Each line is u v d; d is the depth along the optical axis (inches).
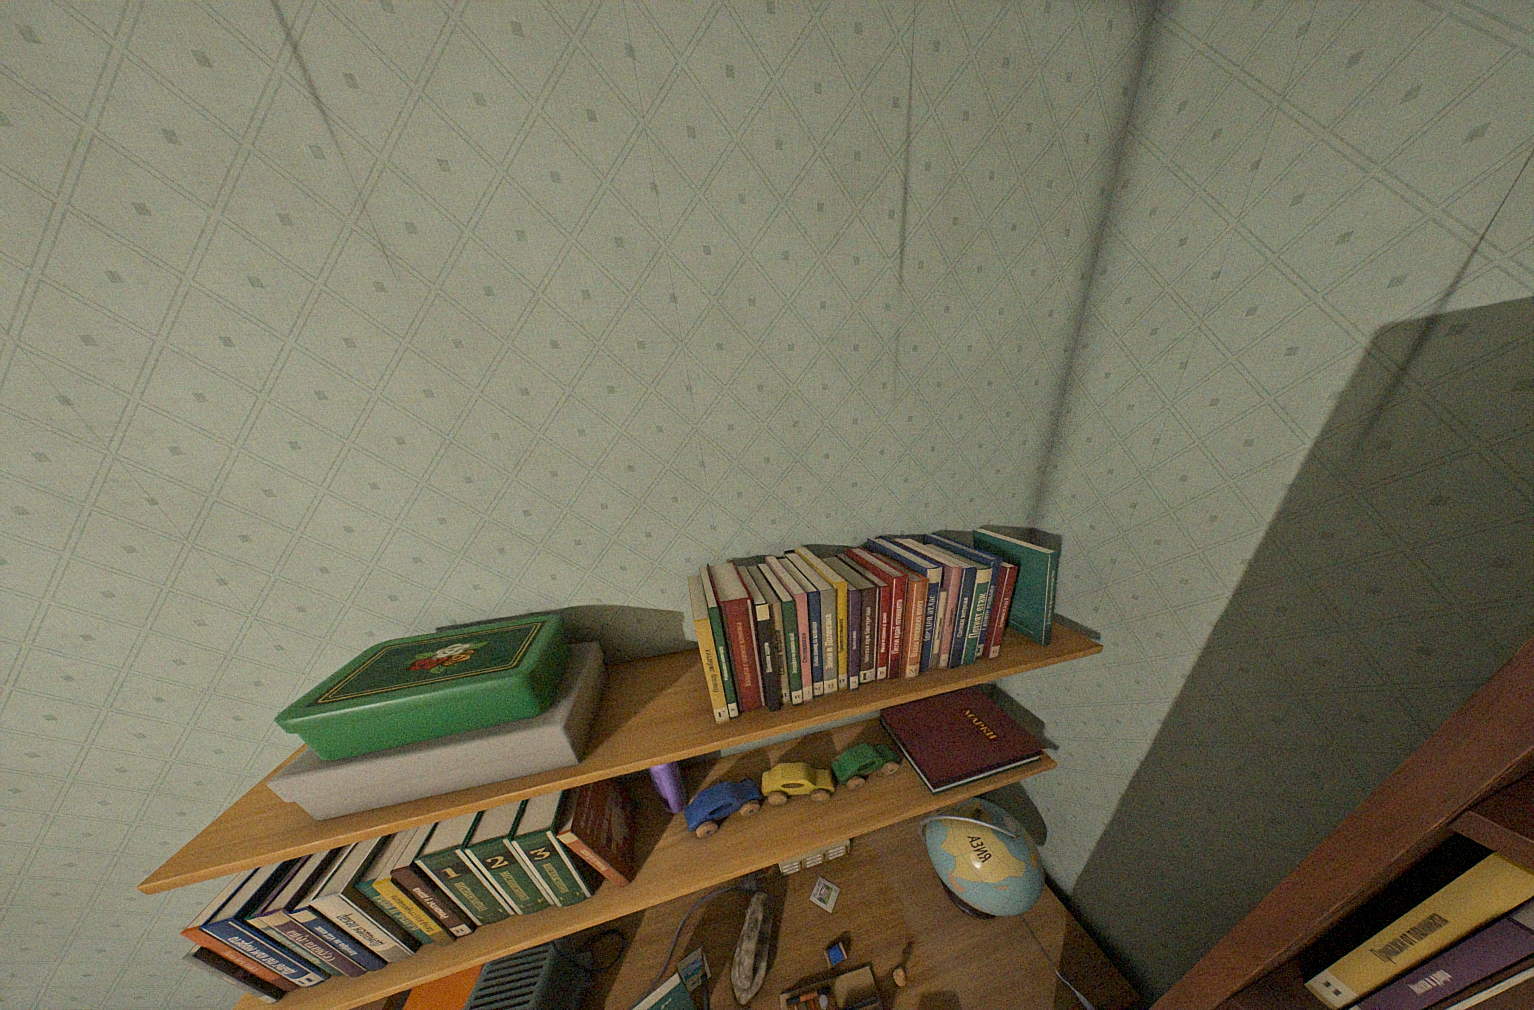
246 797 15.04
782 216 16.08
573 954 26.95
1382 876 7.99
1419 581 13.36
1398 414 13.11
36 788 17.18
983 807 30.01
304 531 16.01
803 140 15.25
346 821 13.88
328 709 12.79
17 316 11.78
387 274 13.59
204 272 12.44
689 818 23.31
